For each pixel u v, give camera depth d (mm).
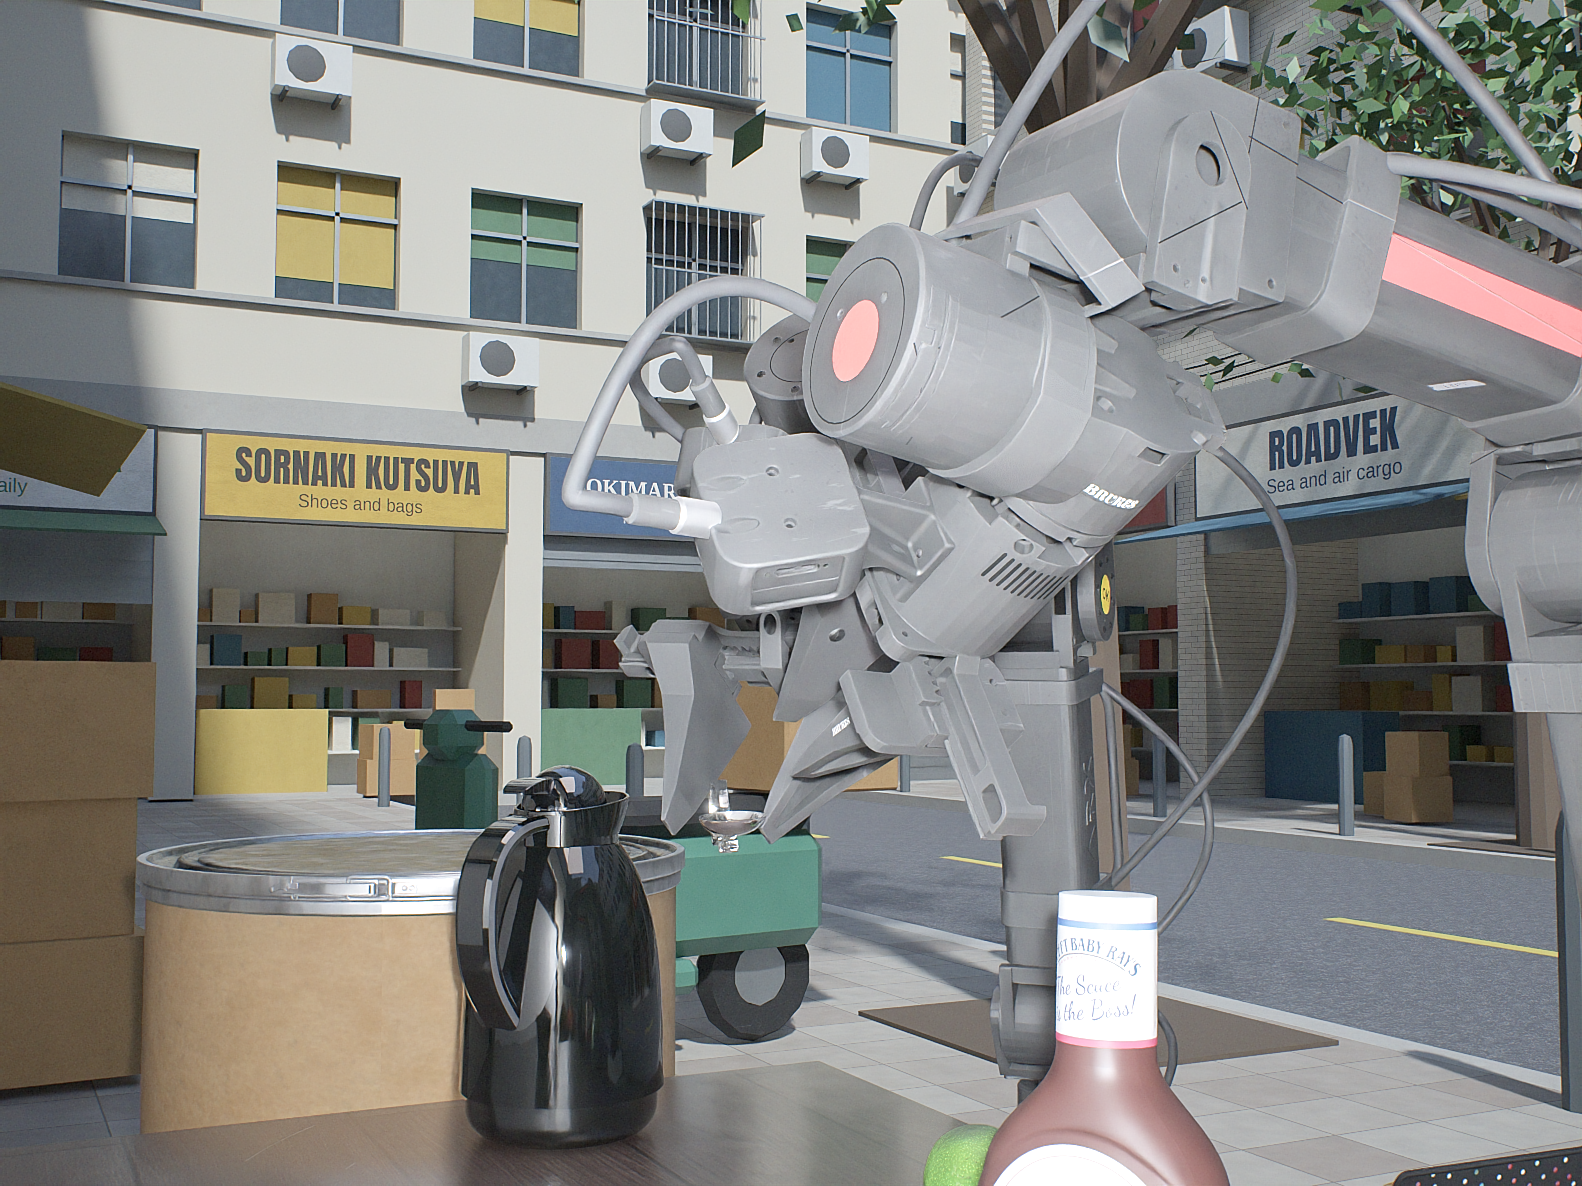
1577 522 608
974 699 540
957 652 542
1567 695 621
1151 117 486
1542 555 620
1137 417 482
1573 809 637
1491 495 646
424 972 1551
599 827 1222
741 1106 1310
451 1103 1319
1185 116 493
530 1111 1167
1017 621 537
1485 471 649
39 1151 1178
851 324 472
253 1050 1554
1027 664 994
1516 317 570
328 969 1543
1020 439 461
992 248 481
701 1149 1185
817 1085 1381
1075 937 677
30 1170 1130
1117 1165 651
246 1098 1554
